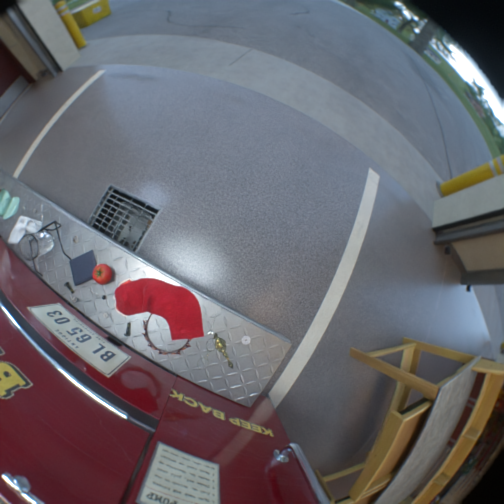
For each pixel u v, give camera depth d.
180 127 1.118
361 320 1.072
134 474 0.204
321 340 1.069
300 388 1.059
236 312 0.576
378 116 1.132
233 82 1.135
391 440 0.376
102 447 0.200
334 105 1.130
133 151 1.112
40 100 1.156
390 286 1.078
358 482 0.411
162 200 1.099
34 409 0.178
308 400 1.055
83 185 1.106
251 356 0.555
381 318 1.071
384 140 1.121
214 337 0.553
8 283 0.390
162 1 1.269
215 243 1.090
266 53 1.157
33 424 0.154
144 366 0.504
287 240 1.090
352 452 1.029
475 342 1.043
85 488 0.117
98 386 0.327
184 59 1.151
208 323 0.559
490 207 0.404
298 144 1.112
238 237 1.091
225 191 1.100
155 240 1.091
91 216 1.101
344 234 1.091
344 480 1.012
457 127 1.176
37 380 0.231
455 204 0.807
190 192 1.100
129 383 0.397
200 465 0.253
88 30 1.238
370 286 1.079
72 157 1.116
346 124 1.123
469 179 0.658
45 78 1.179
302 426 1.048
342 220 1.094
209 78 1.137
